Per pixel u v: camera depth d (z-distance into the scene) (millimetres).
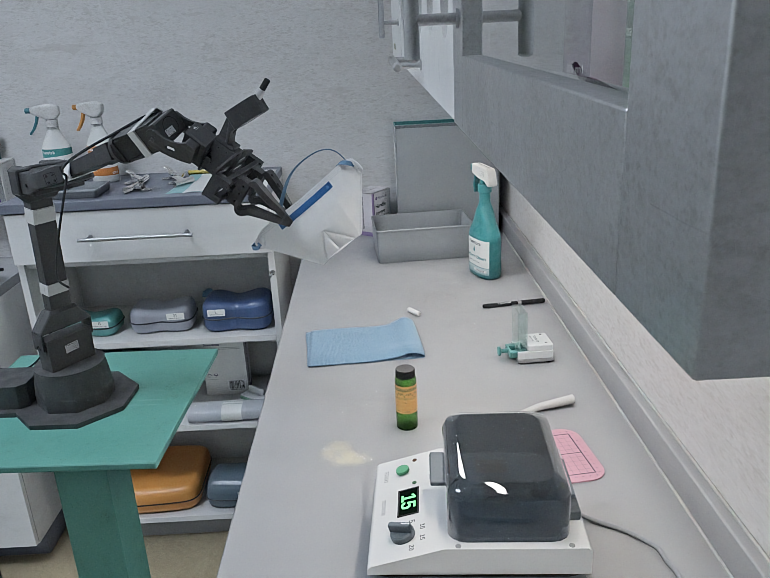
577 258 1422
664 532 874
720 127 132
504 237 2079
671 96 152
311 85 2131
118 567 1426
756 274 141
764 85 129
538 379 1258
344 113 2161
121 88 2122
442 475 795
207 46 2088
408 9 482
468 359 1345
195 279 2321
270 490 993
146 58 2095
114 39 2076
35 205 1206
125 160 1041
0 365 2001
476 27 457
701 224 141
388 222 2037
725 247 139
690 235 146
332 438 1110
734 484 825
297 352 1411
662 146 158
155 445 1195
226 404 2166
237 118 945
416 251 1902
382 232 1872
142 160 2196
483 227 1716
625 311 1160
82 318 1319
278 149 2193
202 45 2087
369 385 1267
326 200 971
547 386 1232
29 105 2133
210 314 2060
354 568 842
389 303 1634
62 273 1273
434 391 1235
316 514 939
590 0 431
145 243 1924
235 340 2059
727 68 128
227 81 2122
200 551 2221
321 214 977
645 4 163
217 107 2147
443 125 2064
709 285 142
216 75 2116
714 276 141
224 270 2313
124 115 2149
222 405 2161
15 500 2097
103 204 1878
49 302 1263
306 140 2186
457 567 744
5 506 2103
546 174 264
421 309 1590
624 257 186
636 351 1120
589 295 1354
